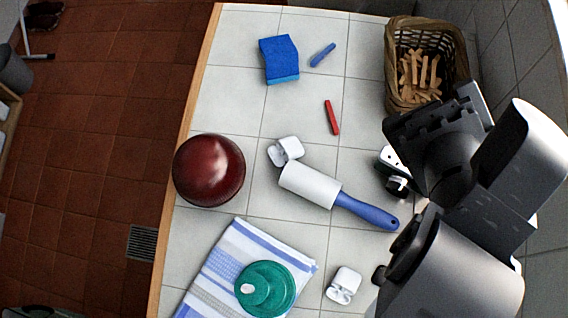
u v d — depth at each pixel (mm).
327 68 788
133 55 1859
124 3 1975
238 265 662
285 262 660
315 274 670
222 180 612
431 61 786
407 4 1500
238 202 710
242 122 756
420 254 205
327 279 667
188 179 605
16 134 1748
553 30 454
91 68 1847
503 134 218
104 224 1604
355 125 750
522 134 199
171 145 1707
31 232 1591
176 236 693
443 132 321
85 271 1540
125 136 1728
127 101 1780
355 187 715
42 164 1693
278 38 781
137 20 1929
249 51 804
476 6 814
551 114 490
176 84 1799
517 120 208
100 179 1666
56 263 1549
